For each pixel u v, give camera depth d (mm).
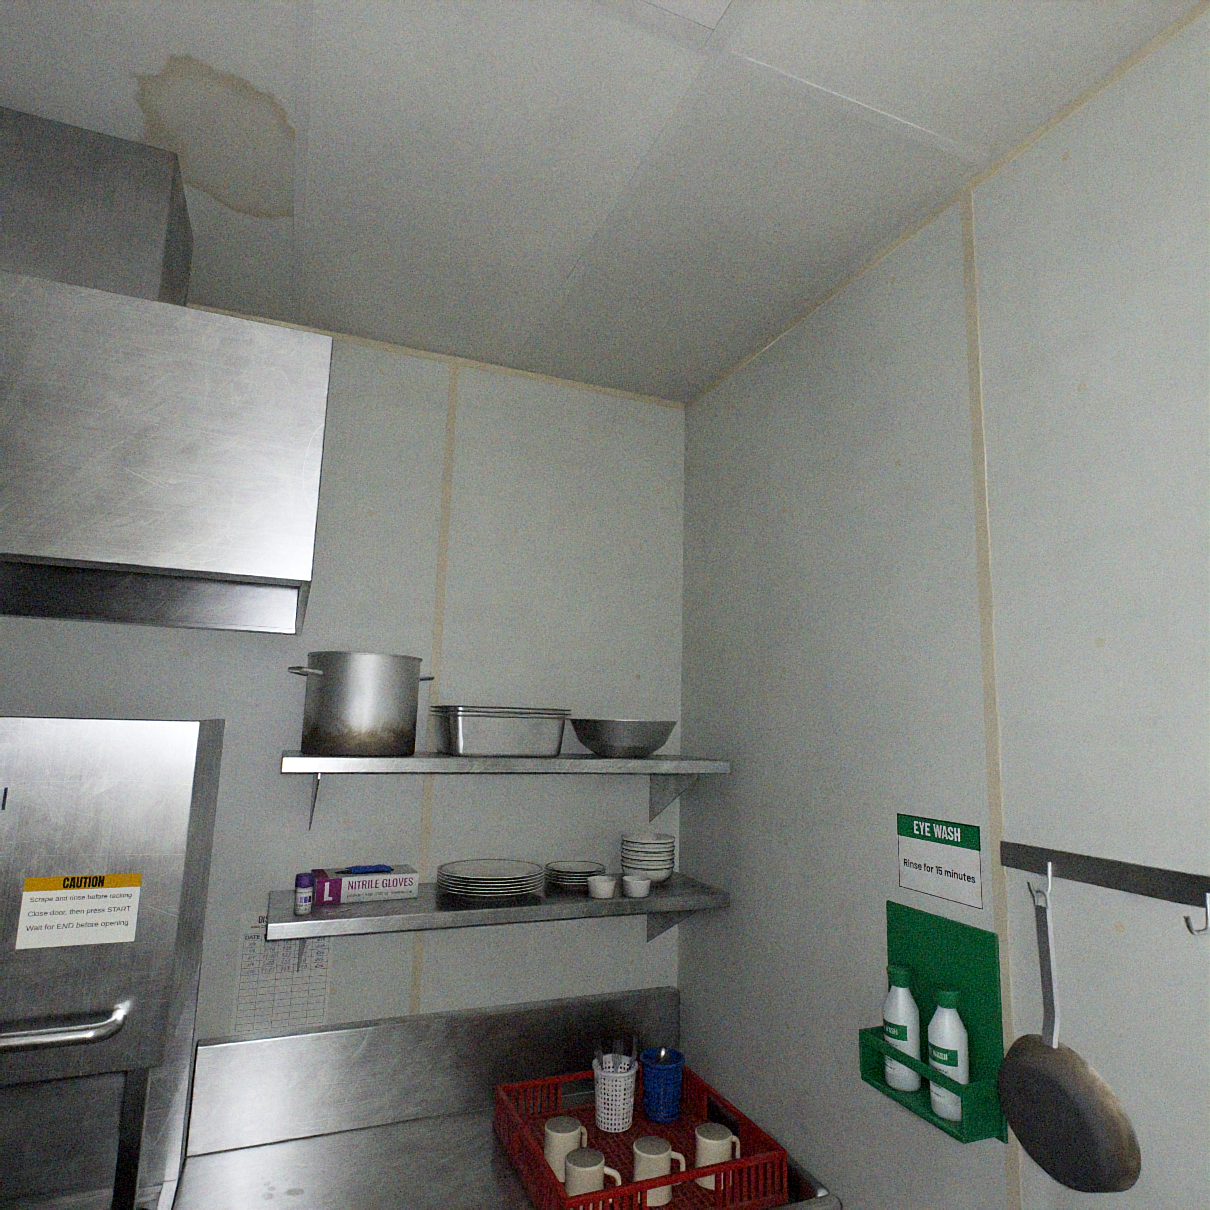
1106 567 1178
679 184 1532
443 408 2245
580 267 1816
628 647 2369
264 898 1905
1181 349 1103
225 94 1340
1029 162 1371
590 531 2372
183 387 1149
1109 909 1130
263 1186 1628
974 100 1309
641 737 2016
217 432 1159
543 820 2197
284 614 1980
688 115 1358
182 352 1155
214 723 1517
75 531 1072
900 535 1589
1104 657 1169
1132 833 1109
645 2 1138
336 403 2130
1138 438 1149
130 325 1133
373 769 1727
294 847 1945
